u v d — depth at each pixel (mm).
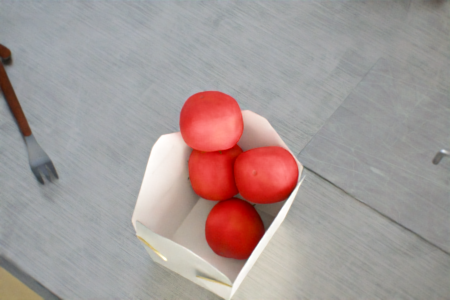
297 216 1137
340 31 1279
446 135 1188
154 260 1101
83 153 1184
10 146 1190
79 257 1111
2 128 1204
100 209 1143
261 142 1075
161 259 1063
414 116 1203
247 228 1063
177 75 1244
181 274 1095
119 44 1270
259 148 1042
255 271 1100
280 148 1042
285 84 1235
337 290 1087
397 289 1087
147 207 1055
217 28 1283
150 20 1291
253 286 1091
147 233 1030
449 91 1228
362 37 1274
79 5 1306
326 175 1160
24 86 1237
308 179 1162
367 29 1281
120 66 1252
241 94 1227
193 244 1118
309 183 1160
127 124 1205
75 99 1226
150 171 1036
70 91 1232
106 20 1292
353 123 1198
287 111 1213
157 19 1292
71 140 1194
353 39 1272
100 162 1177
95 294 1087
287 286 1090
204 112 1023
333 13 1295
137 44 1270
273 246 1117
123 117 1211
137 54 1262
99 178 1165
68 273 1100
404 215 1131
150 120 1208
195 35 1277
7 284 1461
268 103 1220
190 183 1118
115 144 1190
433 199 1142
